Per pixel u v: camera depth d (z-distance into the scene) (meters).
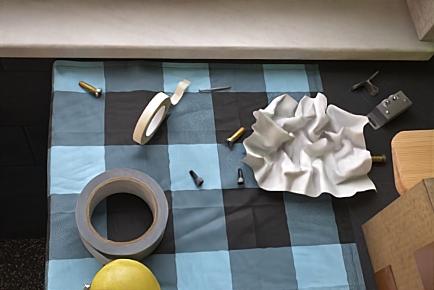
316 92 0.814
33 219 1.452
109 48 0.747
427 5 0.811
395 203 0.635
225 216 0.704
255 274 0.675
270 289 0.670
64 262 0.645
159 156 0.728
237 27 0.793
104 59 0.785
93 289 0.583
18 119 0.959
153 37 0.762
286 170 0.715
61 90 0.749
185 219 0.694
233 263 0.677
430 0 0.803
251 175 0.736
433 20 0.796
